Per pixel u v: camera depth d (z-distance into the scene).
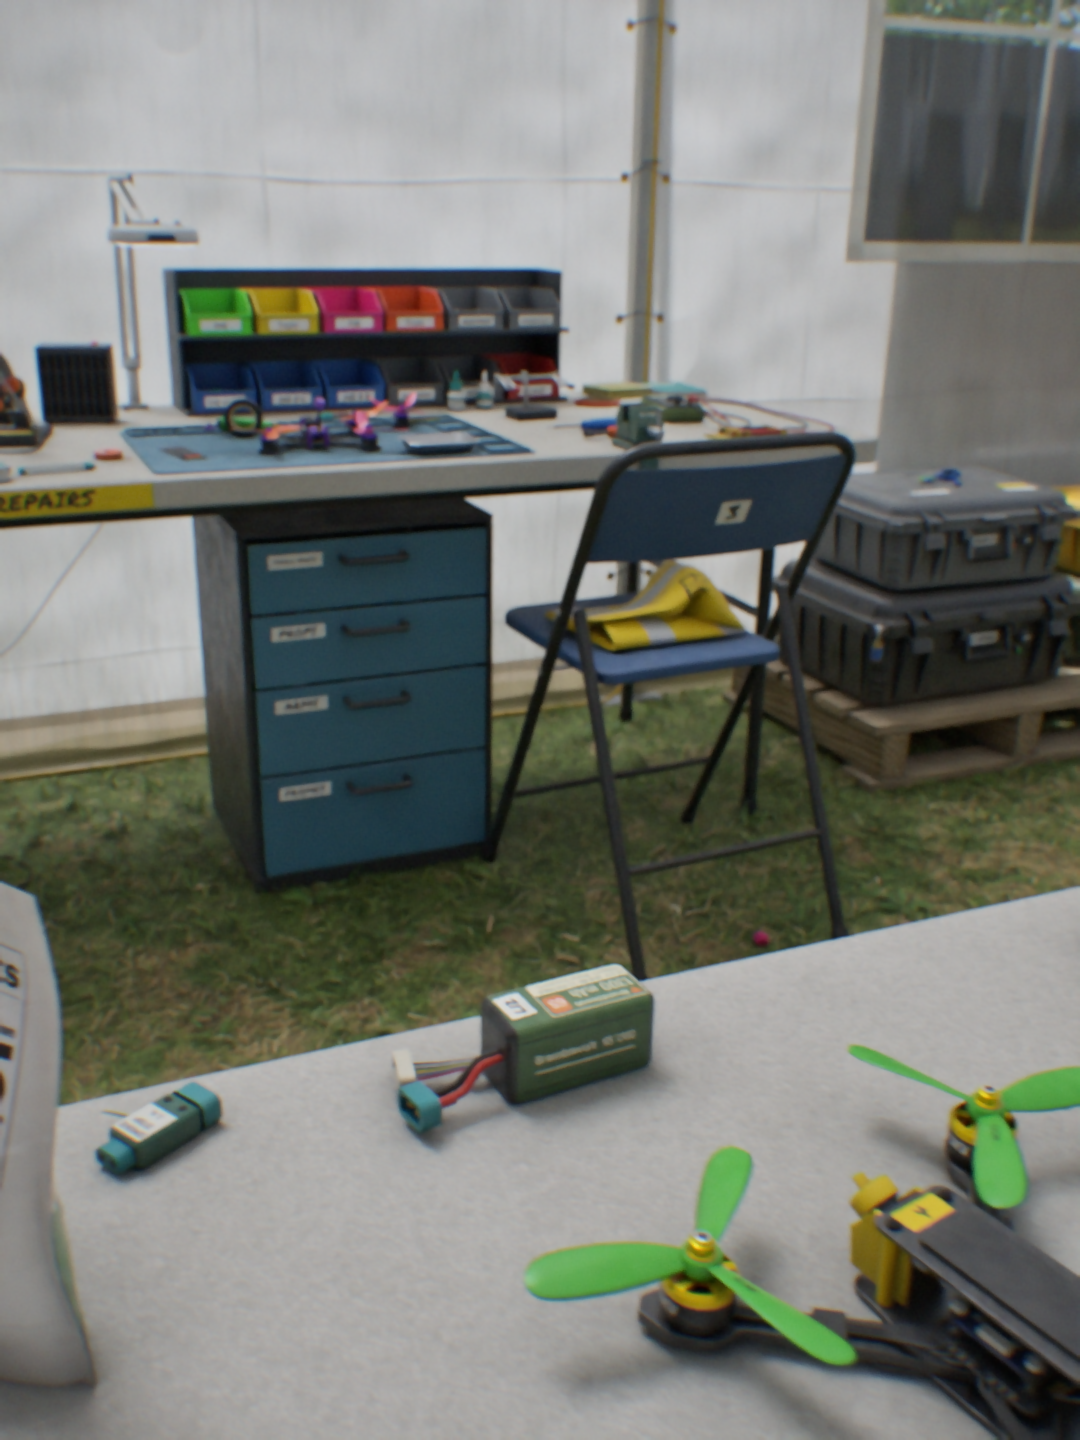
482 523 2.332
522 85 2.803
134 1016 2.019
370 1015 2.032
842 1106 0.627
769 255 3.146
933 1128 0.613
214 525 2.320
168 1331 0.496
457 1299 0.513
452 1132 0.605
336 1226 0.548
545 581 3.191
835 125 3.102
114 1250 0.534
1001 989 0.723
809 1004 0.706
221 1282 0.519
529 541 3.141
